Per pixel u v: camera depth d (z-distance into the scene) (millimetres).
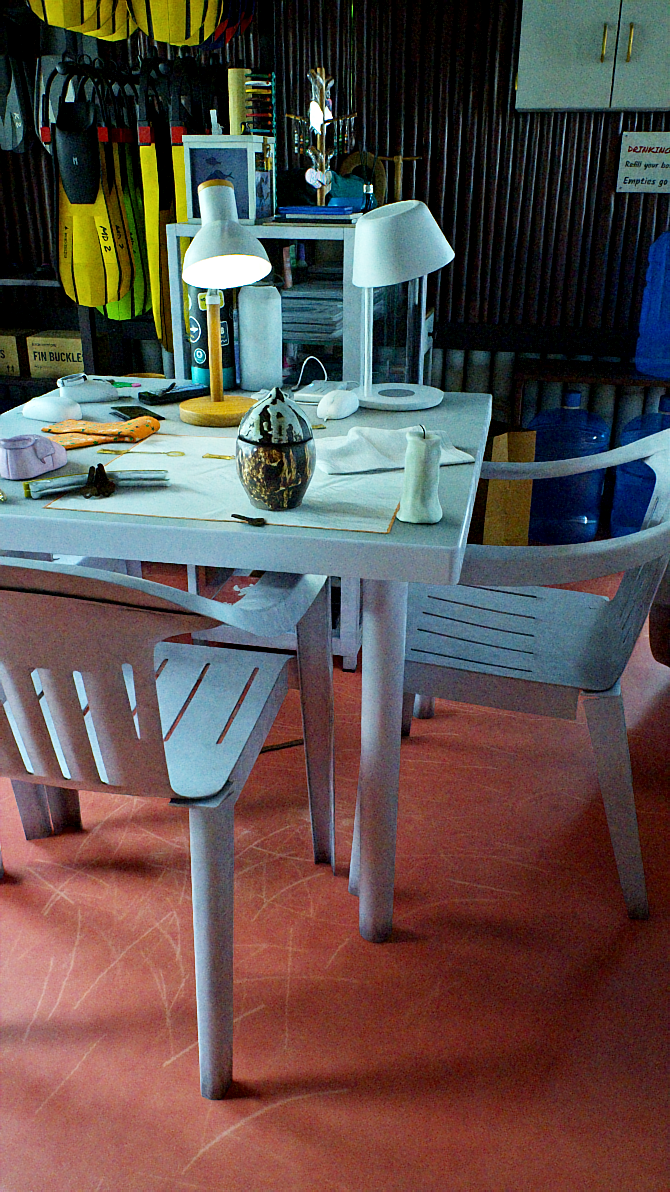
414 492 1241
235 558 1239
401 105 3054
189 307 1958
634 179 2978
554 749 2077
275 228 2008
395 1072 1331
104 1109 1276
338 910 1621
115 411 1815
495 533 2963
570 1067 1340
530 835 1807
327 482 1420
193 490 1379
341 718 2189
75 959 1517
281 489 1271
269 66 2788
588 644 1658
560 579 1350
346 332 2060
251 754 1368
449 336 3295
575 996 1455
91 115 2515
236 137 1962
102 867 1717
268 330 1951
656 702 2263
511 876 1702
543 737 2120
